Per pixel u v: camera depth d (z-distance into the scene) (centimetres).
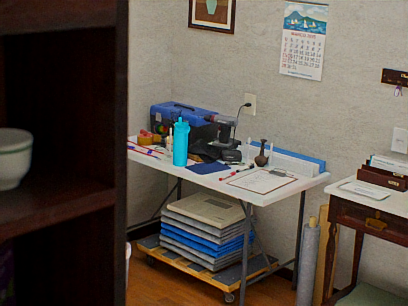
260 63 381.6
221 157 371.8
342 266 370.9
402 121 329.5
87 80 86.6
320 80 355.5
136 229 440.5
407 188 321.2
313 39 353.7
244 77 391.5
